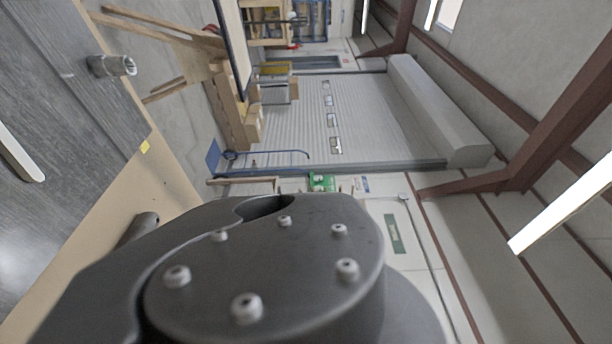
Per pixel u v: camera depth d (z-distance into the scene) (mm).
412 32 5740
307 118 4133
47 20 268
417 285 2177
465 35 4060
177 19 2167
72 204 285
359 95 4738
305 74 5473
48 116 264
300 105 4458
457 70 4073
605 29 2151
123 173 367
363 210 72
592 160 2330
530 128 2766
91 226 311
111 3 1430
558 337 1882
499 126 3411
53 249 262
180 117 2137
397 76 4878
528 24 2911
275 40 4284
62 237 272
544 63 2715
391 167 3220
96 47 328
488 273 2247
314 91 4856
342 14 7179
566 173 2547
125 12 1403
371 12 9907
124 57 320
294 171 3178
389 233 2561
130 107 384
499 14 3319
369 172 3225
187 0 2368
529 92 2938
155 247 52
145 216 383
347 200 84
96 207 319
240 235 57
